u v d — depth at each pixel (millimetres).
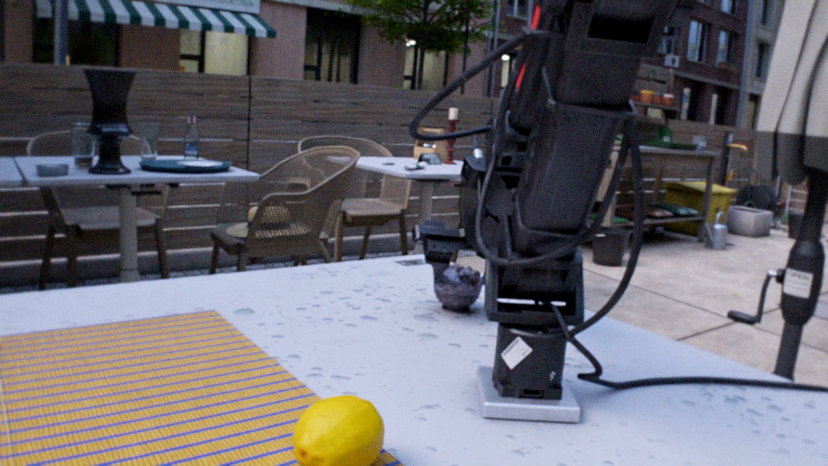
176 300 758
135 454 410
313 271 942
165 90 3359
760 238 6313
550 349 512
